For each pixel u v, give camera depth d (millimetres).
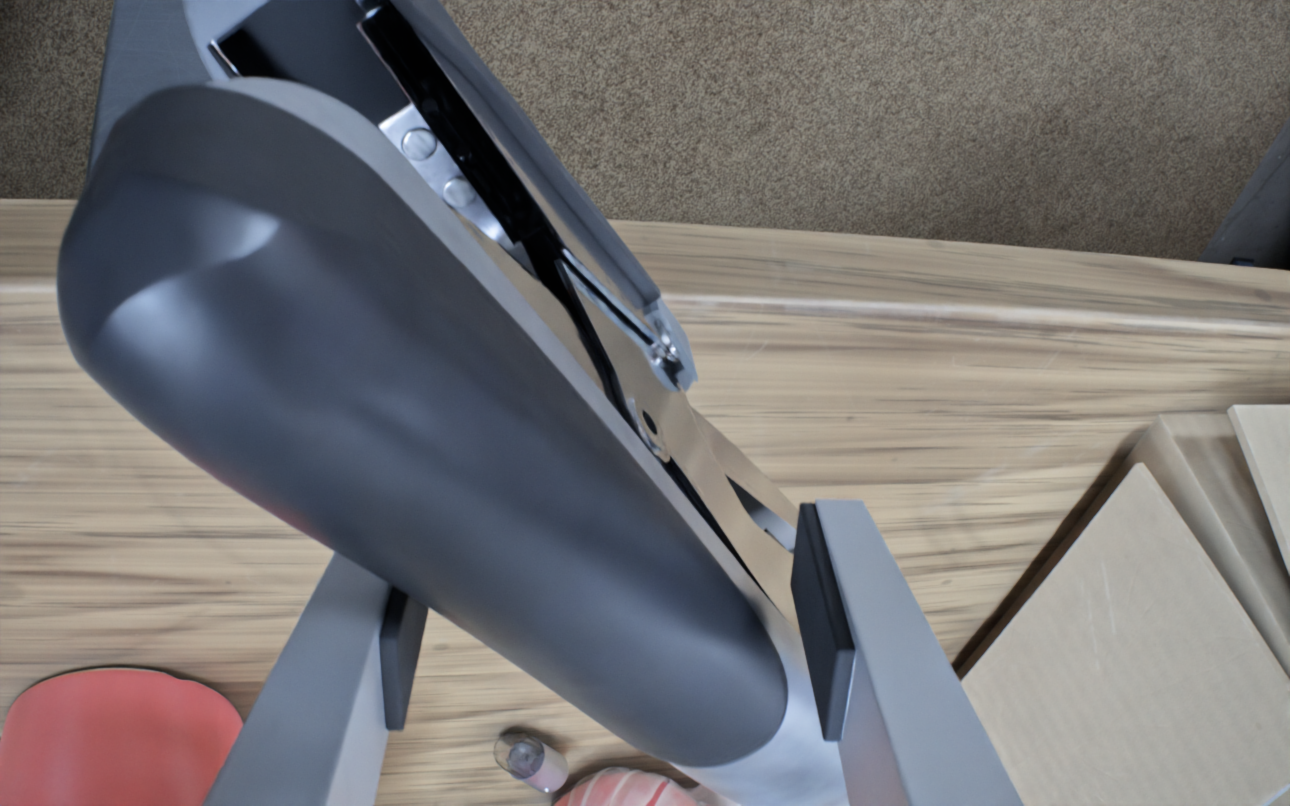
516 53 976
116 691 350
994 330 334
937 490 385
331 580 137
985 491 392
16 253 256
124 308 91
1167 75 1137
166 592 338
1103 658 388
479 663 400
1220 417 393
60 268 94
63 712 342
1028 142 1165
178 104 101
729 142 1090
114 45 398
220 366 94
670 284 302
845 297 316
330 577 137
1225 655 342
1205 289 368
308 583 349
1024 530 417
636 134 1062
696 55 1015
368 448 104
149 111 101
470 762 451
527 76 994
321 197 100
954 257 341
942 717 117
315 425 100
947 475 380
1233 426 358
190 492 310
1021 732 427
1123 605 379
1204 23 1097
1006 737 434
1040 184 1210
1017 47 1077
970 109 1120
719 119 1069
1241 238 1697
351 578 137
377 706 130
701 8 982
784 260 320
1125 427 385
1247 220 1671
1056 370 354
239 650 366
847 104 1086
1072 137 1172
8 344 261
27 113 904
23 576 320
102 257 91
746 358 320
